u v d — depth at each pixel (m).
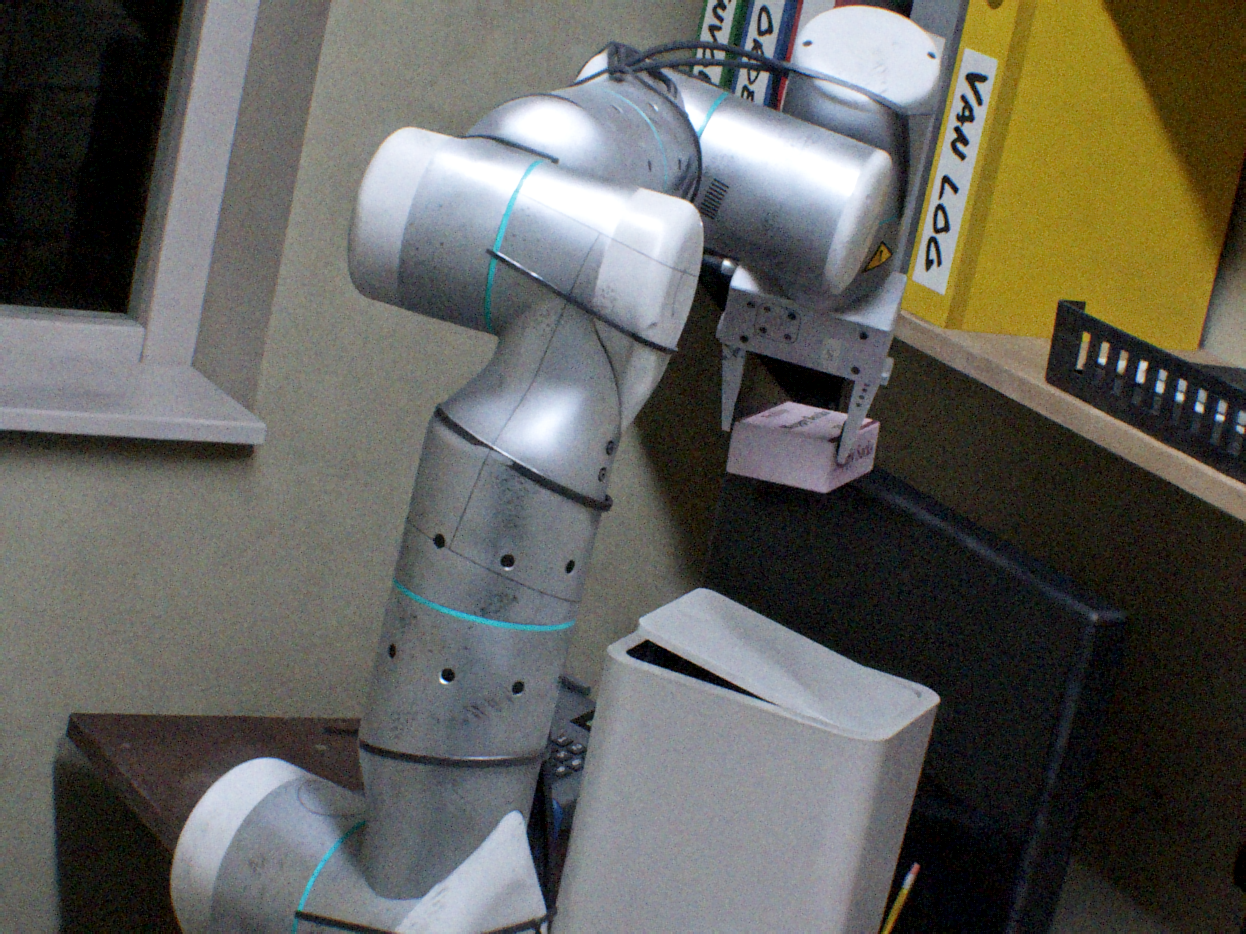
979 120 2.714
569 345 1.841
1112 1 2.723
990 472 3.154
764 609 3.007
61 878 3.283
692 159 2.117
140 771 3.076
